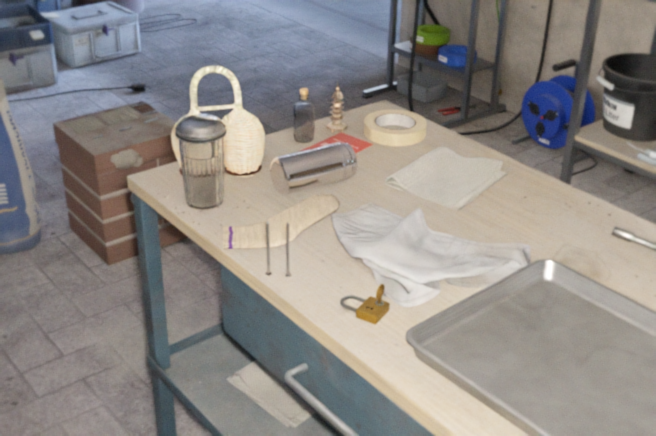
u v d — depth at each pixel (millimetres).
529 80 3840
